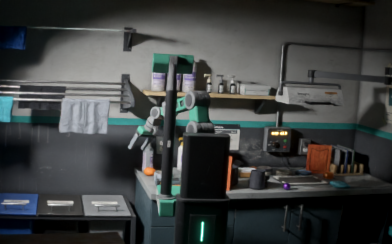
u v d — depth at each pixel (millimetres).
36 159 3344
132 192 3515
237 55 3539
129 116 3439
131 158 3481
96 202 3244
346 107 3774
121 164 3472
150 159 3336
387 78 3052
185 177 2410
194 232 2429
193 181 2413
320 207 3152
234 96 3397
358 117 3786
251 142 3648
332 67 3705
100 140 3420
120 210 3116
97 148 3423
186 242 2435
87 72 3339
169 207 2497
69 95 3056
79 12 3273
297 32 3610
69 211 3021
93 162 3430
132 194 3517
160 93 3290
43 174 3367
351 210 3743
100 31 3320
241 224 3051
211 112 3556
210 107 3550
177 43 3440
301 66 3651
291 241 3143
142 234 3193
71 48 3295
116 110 3415
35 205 3079
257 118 3633
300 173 3462
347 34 3696
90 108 3003
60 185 3402
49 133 3340
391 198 3288
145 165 3338
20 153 3315
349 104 3776
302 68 3655
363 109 3721
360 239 3397
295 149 3729
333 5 3642
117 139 3443
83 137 3392
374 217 3442
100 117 3019
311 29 3630
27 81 3159
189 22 3437
